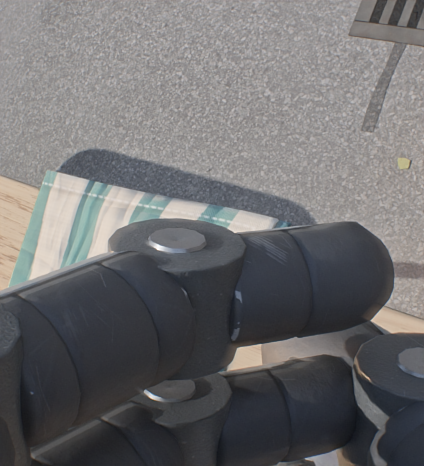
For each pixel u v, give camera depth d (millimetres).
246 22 1473
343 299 104
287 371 116
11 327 78
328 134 1319
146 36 1609
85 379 83
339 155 1298
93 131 1626
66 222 494
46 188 507
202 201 1430
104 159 1590
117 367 86
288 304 101
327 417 114
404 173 1226
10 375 75
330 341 124
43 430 81
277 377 115
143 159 1532
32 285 87
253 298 99
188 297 95
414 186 1212
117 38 1656
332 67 1345
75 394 82
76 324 83
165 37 1579
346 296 104
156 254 97
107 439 99
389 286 108
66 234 493
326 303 103
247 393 112
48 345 80
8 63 1846
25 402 79
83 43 1712
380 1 1319
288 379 115
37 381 79
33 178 1695
